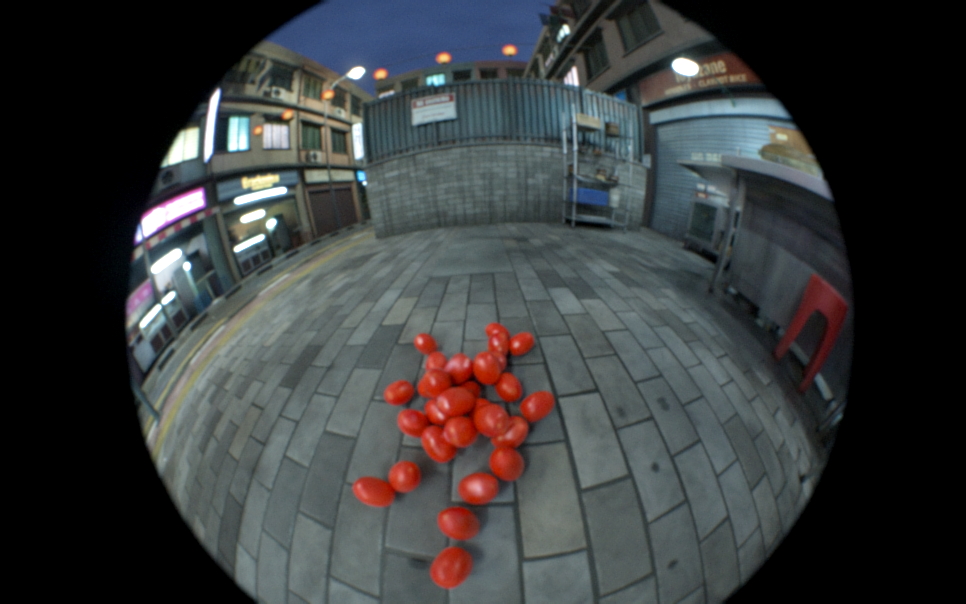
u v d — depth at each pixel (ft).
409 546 0.546
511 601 0.305
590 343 1.727
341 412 1.205
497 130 5.882
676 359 1.432
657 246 5.487
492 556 0.532
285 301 3.263
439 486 0.853
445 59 5.629
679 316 1.979
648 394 1.201
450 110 5.047
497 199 7.395
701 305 2.198
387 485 0.740
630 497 0.666
